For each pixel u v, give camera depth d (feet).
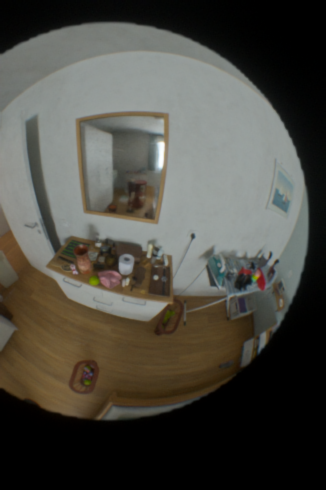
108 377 1.569
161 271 2.708
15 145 2.010
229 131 1.135
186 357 1.736
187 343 2.269
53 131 2.365
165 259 2.868
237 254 2.319
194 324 2.886
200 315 3.137
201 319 2.961
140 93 1.431
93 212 3.193
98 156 2.415
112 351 2.542
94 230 3.613
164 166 2.073
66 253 3.342
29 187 2.528
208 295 3.629
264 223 1.487
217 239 2.421
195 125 1.445
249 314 1.739
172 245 3.004
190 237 2.663
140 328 3.282
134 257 2.892
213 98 0.867
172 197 2.396
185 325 2.983
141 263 2.965
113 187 2.695
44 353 2.106
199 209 2.284
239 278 1.580
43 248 3.792
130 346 2.681
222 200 1.950
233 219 1.998
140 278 2.446
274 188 0.913
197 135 1.543
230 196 1.814
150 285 2.364
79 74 1.323
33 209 2.877
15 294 4.096
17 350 1.770
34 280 5.018
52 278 5.263
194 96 1.061
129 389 1.014
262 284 1.080
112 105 1.738
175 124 1.600
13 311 3.309
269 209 1.214
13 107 2.031
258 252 1.881
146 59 0.774
